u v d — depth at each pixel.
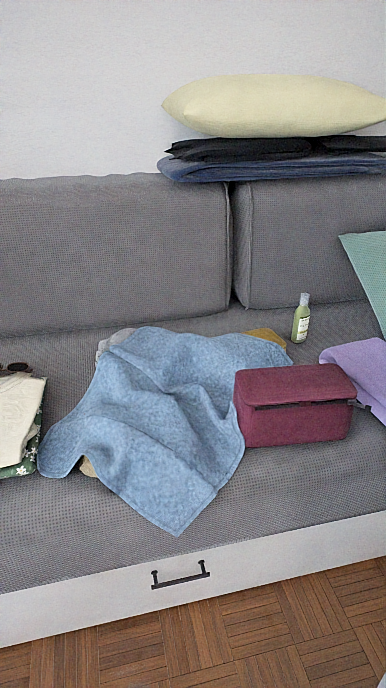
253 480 0.878
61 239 1.197
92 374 1.151
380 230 1.410
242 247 1.356
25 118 1.279
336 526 1.067
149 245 1.259
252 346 1.145
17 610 0.948
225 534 0.922
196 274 1.328
